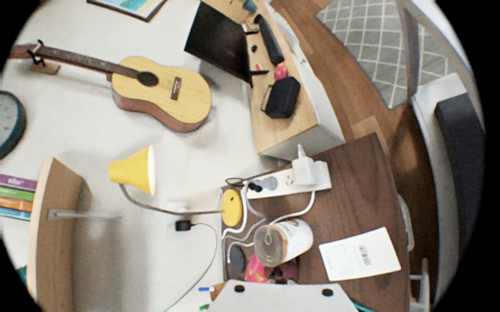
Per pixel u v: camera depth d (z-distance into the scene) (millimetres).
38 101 309
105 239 353
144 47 657
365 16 735
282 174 336
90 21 489
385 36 638
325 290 54
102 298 277
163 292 387
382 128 677
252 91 981
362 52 780
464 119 244
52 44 357
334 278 214
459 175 255
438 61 401
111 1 580
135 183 276
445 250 270
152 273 395
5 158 210
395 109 620
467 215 208
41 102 317
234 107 922
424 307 167
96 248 327
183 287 430
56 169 218
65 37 398
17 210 149
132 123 522
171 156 580
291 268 244
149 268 396
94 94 453
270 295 59
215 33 797
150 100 500
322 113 645
